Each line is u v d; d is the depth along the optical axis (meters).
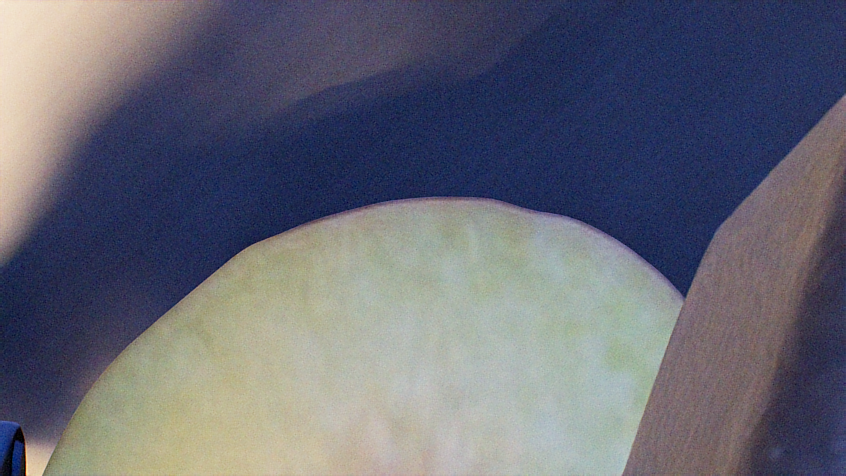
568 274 0.164
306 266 0.167
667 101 0.175
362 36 0.172
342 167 0.178
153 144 0.177
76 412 0.169
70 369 0.189
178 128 0.177
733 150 0.177
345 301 0.166
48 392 0.190
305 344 0.167
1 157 0.178
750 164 0.177
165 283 0.184
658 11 0.171
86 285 0.184
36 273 0.184
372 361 0.165
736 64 0.173
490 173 0.178
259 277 0.168
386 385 0.165
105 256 0.183
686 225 0.180
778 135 0.176
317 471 0.165
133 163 0.178
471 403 0.164
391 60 0.173
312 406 0.166
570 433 0.162
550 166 0.178
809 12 0.170
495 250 0.165
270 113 0.176
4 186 0.180
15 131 0.177
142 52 0.173
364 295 0.166
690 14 0.171
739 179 0.178
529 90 0.174
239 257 0.168
